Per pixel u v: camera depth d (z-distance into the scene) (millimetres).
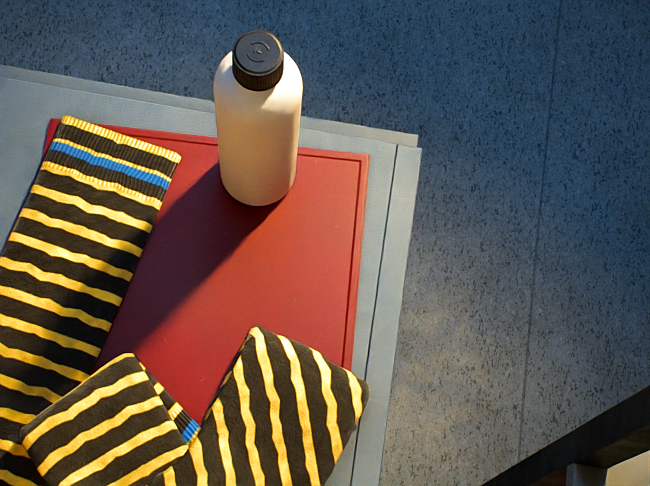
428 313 1654
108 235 709
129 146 730
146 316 701
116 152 728
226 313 704
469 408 1611
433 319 1651
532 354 1643
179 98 778
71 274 699
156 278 709
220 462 650
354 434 686
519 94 1783
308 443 665
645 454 774
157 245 716
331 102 1759
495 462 1587
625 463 771
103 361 690
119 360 671
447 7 1827
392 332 709
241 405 660
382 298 716
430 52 1799
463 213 1710
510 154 1748
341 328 706
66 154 726
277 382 667
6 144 735
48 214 711
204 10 1799
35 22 1773
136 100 775
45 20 1775
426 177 1726
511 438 1600
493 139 1754
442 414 1605
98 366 688
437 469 1579
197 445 647
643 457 773
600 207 1727
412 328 1645
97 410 657
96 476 652
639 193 1738
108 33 1775
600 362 1645
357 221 730
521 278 1681
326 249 722
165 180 725
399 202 739
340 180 739
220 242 720
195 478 643
